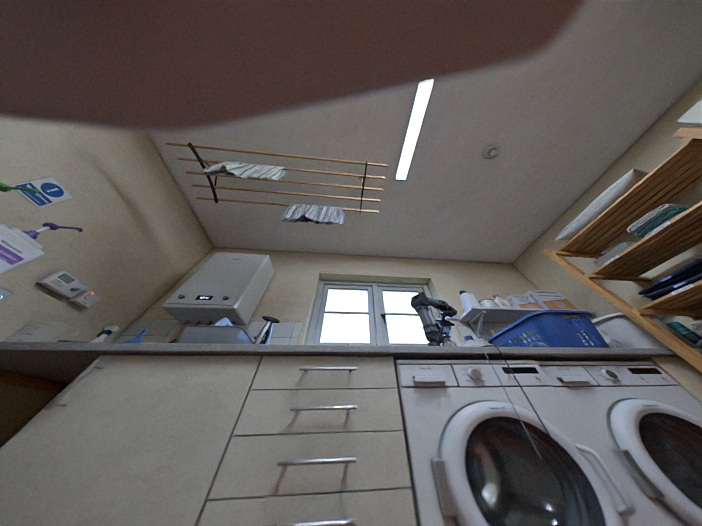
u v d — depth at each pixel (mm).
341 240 2229
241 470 567
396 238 2230
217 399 694
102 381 701
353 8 163
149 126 219
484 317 1712
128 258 1370
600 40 1150
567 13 168
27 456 548
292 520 508
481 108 1371
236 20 166
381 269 2238
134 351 764
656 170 1142
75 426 604
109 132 1204
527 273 2384
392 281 2232
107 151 1202
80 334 1150
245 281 1520
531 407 771
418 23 170
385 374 819
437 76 196
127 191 1328
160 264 1611
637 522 562
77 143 1069
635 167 1549
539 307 1786
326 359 843
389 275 2168
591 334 1120
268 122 1396
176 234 1737
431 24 170
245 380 749
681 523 581
